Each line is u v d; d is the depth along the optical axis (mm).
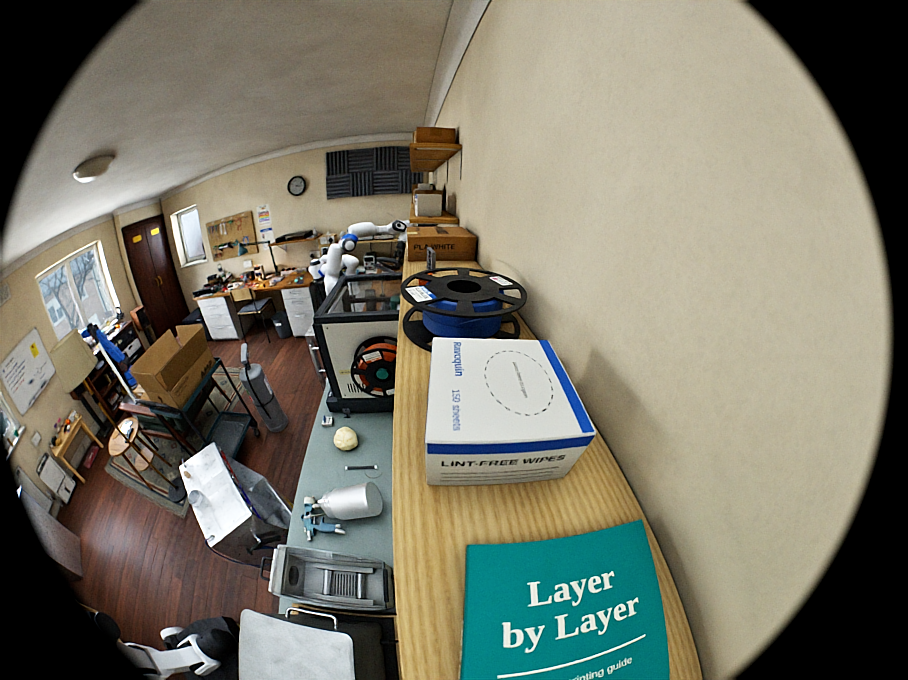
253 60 422
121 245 1427
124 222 1350
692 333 127
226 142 1275
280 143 1907
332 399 905
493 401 187
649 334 173
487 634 79
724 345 98
